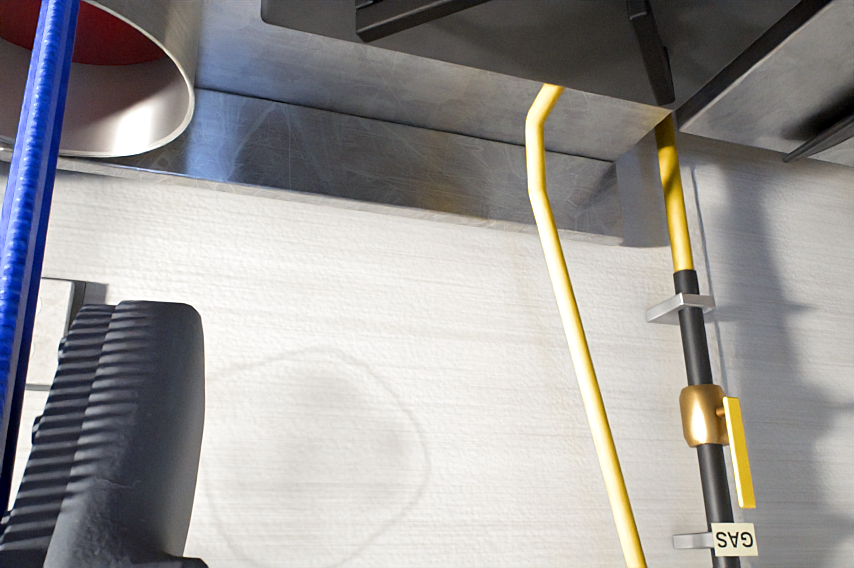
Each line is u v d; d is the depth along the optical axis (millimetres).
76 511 53
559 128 811
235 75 716
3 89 604
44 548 51
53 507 53
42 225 88
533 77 604
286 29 656
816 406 904
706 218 946
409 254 786
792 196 1013
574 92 750
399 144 787
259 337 704
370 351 736
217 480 650
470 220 792
